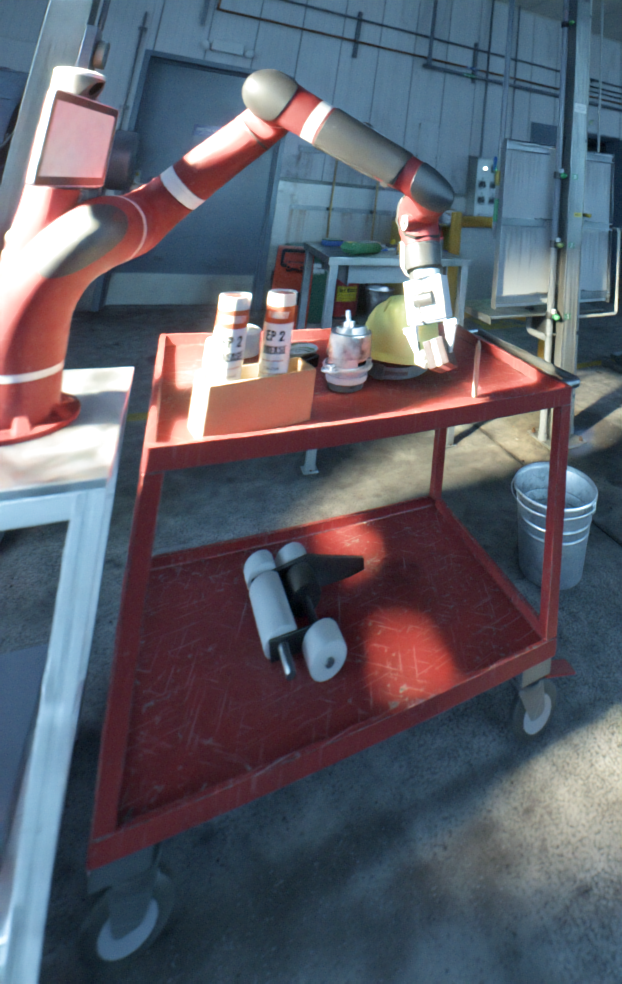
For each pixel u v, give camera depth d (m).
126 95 3.973
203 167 1.039
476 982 0.614
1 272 0.763
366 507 1.733
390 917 0.676
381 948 0.641
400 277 2.298
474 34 5.919
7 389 0.718
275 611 0.946
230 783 0.676
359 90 5.079
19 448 0.683
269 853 0.740
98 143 0.926
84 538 0.630
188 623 0.973
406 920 0.675
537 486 1.656
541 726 0.973
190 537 1.476
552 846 0.784
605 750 0.954
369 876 0.724
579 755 0.942
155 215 0.978
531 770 0.908
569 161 2.642
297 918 0.665
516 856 0.766
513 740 0.965
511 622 1.063
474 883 0.726
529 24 6.388
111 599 1.207
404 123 5.291
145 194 0.996
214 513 1.604
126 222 0.856
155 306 4.022
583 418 2.660
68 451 0.695
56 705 0.584
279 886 0.700
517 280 2.470
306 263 2.462
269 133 1.110
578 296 2.580
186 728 0.768
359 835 0.779
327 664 0.884
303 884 0.706
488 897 0.710
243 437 0.762
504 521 1.721
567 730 0.993
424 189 0.987
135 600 0.657
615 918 0.691
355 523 1.359
